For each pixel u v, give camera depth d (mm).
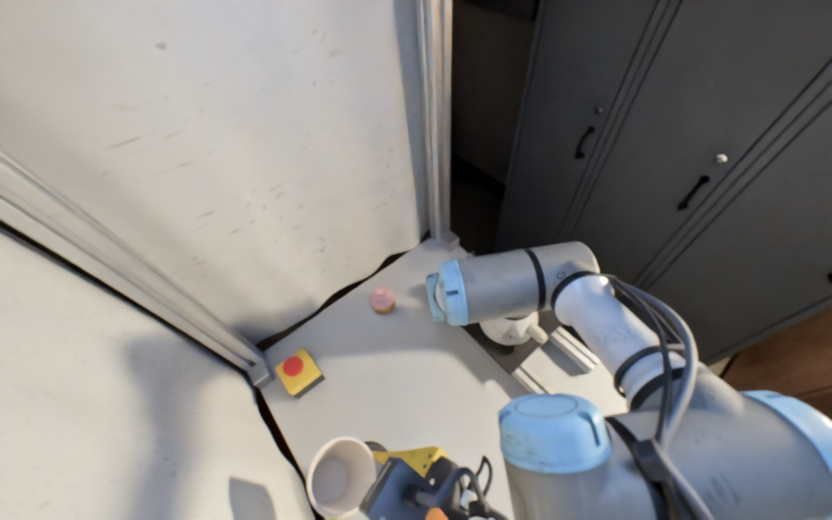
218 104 441
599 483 172
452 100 2006
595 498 170
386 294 790
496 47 1569
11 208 332
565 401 206
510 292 350
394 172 714
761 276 843
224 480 399
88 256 397
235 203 528
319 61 486
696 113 755
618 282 324
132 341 428
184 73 399
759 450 179
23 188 328
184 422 422
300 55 461
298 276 725
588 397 678
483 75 1721
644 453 169
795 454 178
